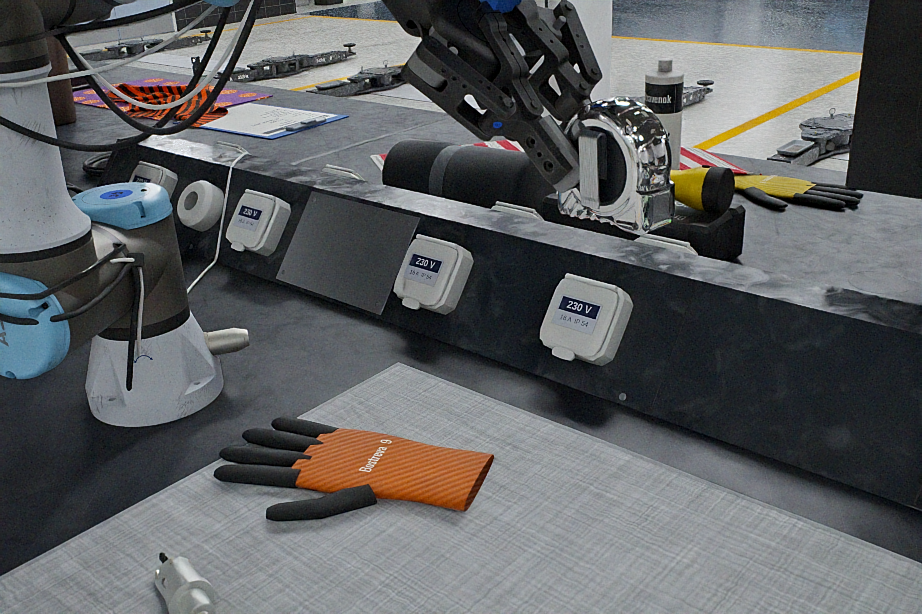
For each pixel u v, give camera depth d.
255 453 0.780
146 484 0.770
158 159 1.388
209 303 1.112
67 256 0.701
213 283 1.170
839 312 0.769
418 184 1.327
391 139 1.817
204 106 0.606
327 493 0.743
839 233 1.230
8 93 0.647
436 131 1.860
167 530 0.710
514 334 0.938
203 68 0.687
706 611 0.605
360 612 0.619
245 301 1.113
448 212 1.056
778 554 0.652
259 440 0.805
